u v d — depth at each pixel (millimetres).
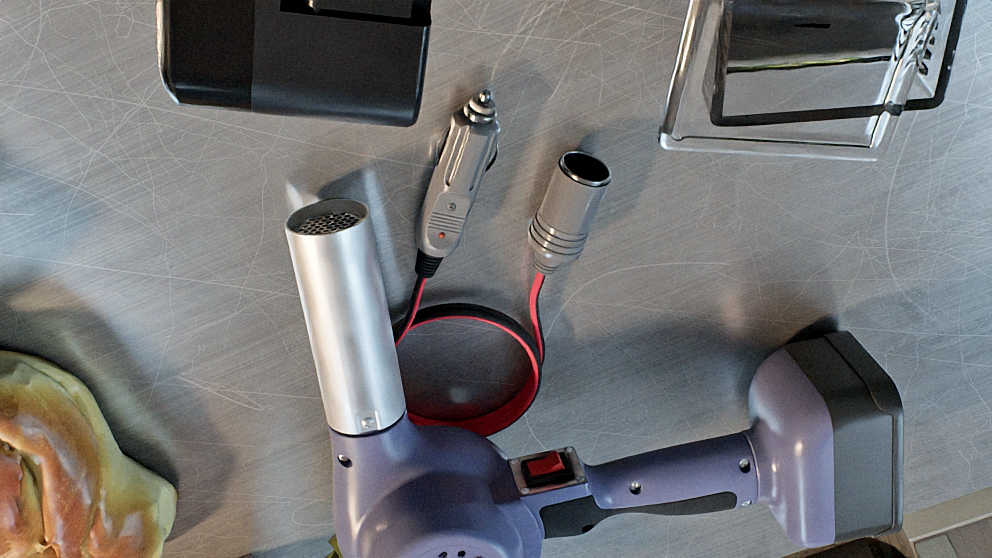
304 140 532
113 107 515
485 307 586
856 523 594
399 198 554
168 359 594
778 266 598
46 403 568
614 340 615
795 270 601
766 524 705
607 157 553
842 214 584
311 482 650
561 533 591
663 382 635
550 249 549
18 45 497
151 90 513
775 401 593
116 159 529
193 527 660
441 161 528
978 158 574
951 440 679
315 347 550
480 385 623
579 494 580
